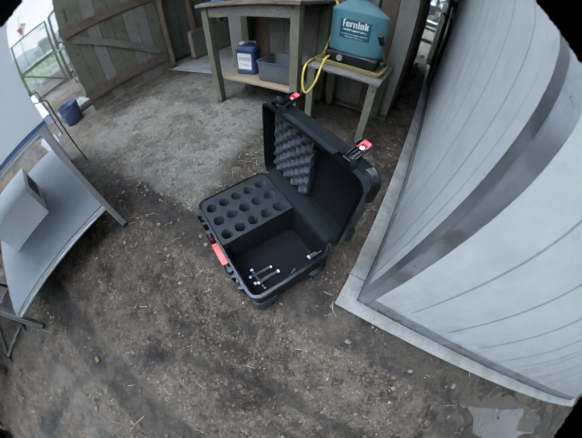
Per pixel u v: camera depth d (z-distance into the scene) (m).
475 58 0.456
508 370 0.581
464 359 0.724
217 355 0.794
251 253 1.013
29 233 0.805
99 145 1.530
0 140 0.334
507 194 0.236
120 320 0.844
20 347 0.670
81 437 0.504
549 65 0.089
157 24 1.738
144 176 1.295
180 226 1.102
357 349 0.803
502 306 0.395
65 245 0.793
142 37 1.729
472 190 0.319
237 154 1.371
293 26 0.951
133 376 0.724
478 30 0.425
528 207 0.220
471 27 0.528
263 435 0.633
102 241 1.054
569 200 0.150
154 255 1.016
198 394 0.710
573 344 0.224
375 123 1.577
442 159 0.590
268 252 1.016
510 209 0.247
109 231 1.087
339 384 0.733
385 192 1.210
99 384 0.678
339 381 0.739
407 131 1.547
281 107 0.673
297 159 0.849
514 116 0.212
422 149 1.043
